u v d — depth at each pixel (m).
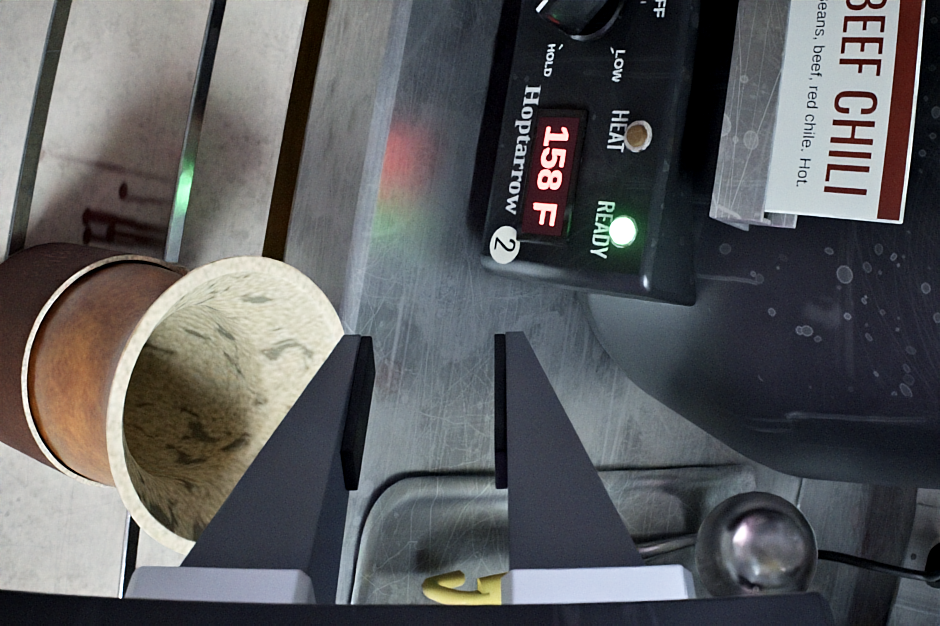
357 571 0.463
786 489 0.840
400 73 0.452
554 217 0.445
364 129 0.454
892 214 0.355
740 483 0.762
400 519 0.487
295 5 0.479
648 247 0.417
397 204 0.461
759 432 0.479
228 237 0.469
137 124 0.425
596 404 0.603
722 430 0.503
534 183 0.454
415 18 0.455
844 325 0.411
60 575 0.420
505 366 0.177
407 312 0.475
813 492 0.852
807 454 0.479
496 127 0.505
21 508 0.403
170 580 0.126
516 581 0.125
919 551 0.749
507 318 0.530
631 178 0.425
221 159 0.460
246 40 0.461
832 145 0.372
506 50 0.504
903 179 0.353
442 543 0.512
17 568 0.404
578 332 0.579
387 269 0.462
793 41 0.386
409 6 0.451
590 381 0.595
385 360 0.468
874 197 0.360
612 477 0.616
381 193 0.453
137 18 0.417
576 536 0.136
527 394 0.167
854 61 0.369
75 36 0.396
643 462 0.653
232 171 0.466
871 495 0.818
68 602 0.106
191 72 0.441
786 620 0.101
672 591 0.122
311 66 0.518
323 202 0.466
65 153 0.401
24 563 0.406
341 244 0.455
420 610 0.105
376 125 0.450
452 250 0.493
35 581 0.411
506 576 0.126
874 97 0.363
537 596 0.122
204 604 0.106
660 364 0.502
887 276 0.392
